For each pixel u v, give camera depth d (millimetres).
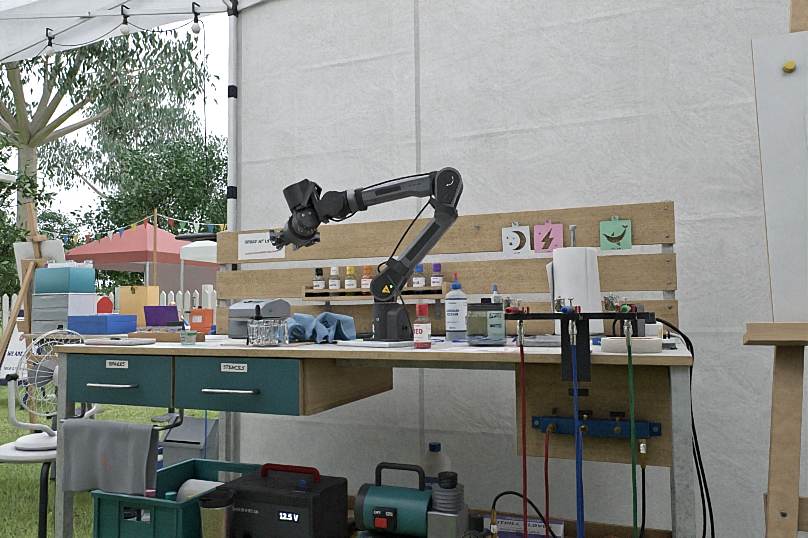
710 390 1807
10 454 1748
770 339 1063
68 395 1589
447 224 1435
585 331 1109
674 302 1659
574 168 1984
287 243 1606
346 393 1512
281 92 2416
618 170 1933
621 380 1219
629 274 1705
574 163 1985
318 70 2358
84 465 1497
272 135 2421
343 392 1498
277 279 2127
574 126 1991
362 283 1945
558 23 2027
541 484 1971
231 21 2482
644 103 1915
